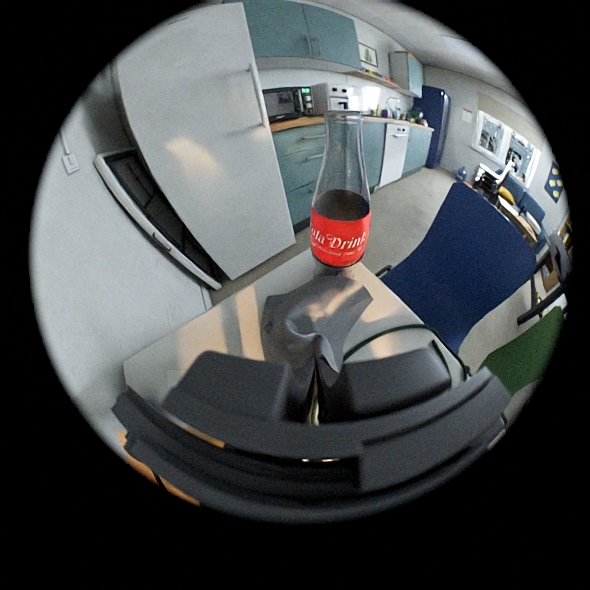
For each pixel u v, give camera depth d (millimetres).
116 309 223
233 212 779
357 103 1204
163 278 599
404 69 700
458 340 292
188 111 325
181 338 189
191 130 392
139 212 459
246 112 467
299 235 1353
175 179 485
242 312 214
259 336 189
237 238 900
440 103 1014
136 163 517
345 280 143
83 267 126
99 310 150
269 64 533
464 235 301
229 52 193
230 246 904
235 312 215
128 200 384
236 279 1149
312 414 114
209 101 344
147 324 340
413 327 159
